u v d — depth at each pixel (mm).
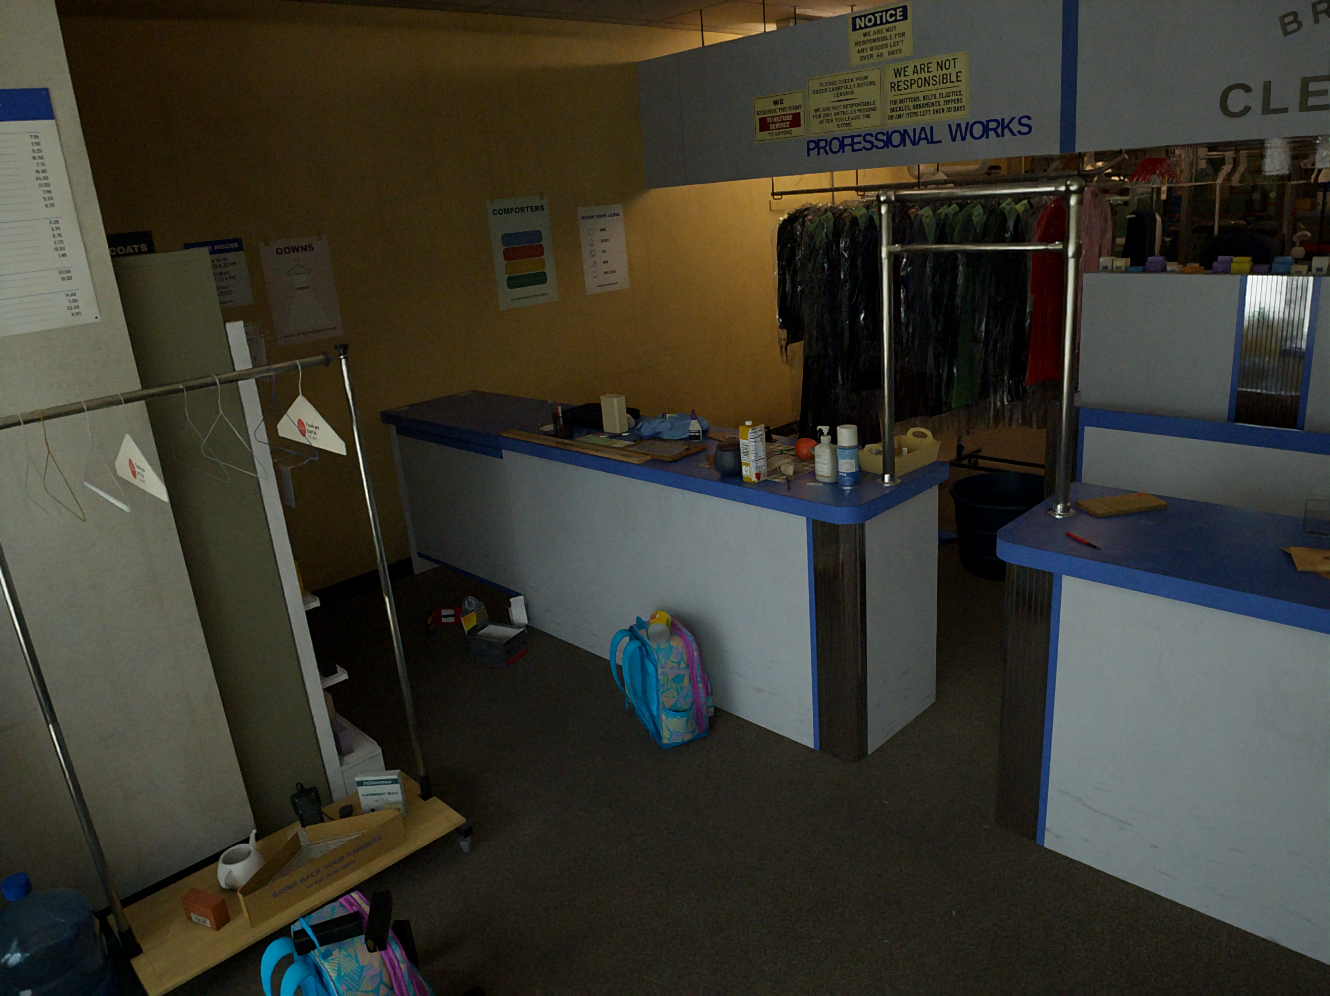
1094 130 3823
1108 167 4042
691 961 2319
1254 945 2184
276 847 2683
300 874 2441
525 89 5040
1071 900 2395
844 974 2237
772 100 4929
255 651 2775
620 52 5452
